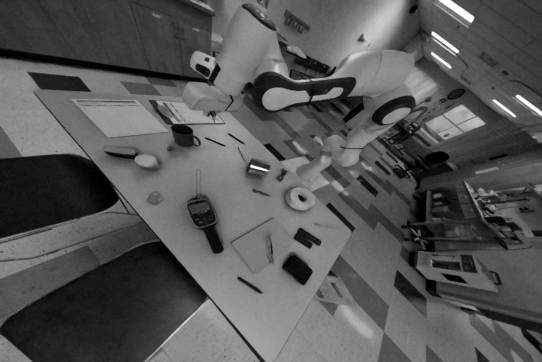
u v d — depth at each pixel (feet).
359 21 10.012
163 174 1.753
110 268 1.758
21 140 3.053
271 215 2.110
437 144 15.014
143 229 3.145
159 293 1.829
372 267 5.470
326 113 12.969
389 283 5.413
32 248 2.395
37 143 3.140
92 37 4.103
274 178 2.543
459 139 14.057
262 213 2.062
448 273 5.445
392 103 1.252
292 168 3.276
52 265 2.392
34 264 2.323
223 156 2.307
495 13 7.286
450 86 21.038
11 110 3.249
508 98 14.226
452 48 13.575
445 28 11.474
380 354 3.909
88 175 2.174
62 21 3.648
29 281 2.224
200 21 4.913
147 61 5.180
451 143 14.469
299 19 7.868
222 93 1.316
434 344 4.837
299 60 10.339
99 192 2.126
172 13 4.437
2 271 2.171
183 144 2.029
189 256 1.440
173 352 2.455
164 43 4.968
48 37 3.756
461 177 10.320
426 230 9.156
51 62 4.263
